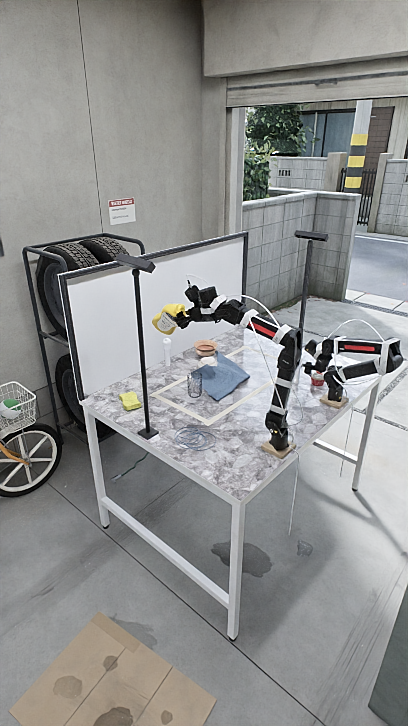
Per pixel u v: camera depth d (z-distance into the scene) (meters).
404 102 10.187
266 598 1.916
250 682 1.621
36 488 2.508
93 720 1.514
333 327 4.682
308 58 2.275
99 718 1.519
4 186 2.230
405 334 4.507
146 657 1.696
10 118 2.154
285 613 1.855
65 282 1.659
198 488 2.521
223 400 1.901
